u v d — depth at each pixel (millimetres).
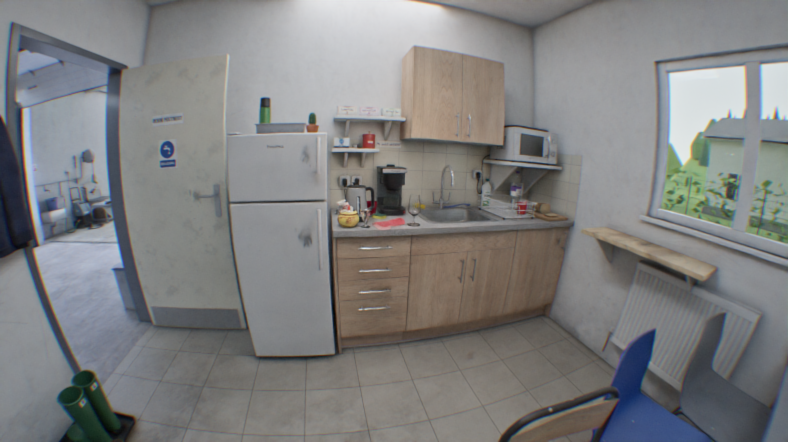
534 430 456
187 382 1250
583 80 1676
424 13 1899
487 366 1630
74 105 3464
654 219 1201
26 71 1663
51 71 1917
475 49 2058
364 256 1638
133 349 1362
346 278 1645
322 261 1475
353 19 1805
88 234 3528
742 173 675
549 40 1937
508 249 1865
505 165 2104
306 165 1396
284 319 1561
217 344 1666
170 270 1650
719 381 591
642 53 1127
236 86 1739
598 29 1411
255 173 1343
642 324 1181
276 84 1808
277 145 1338
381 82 1974
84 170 4089
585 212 1808
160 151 1465
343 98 1944
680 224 1065
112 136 1354
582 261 1832
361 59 1899
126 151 1381
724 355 635
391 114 1900
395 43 1919
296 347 1622
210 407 1124
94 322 1472
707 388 601
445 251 1750
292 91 1848
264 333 1553
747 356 550
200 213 1638
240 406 1188
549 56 1983
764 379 436
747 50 514
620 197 1483
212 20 1551
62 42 670
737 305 625
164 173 1506
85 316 1495
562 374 1454
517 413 1211
